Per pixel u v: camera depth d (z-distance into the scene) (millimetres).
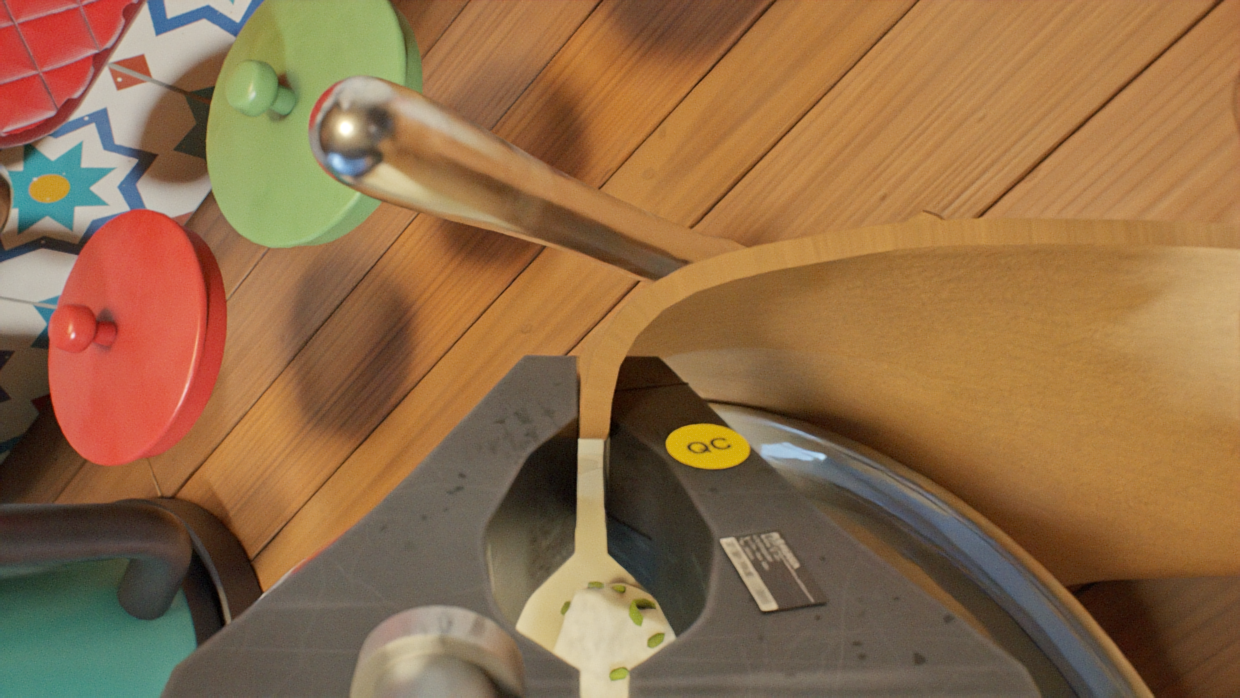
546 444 151
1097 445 221
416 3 501
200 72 508
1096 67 325
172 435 361
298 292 519
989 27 346
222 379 543
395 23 316
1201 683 287
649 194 411
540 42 454
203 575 500
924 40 357
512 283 444
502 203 229
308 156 324
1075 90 328
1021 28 340
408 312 475
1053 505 246
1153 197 311
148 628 461
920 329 195
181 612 477
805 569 124
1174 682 291
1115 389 201
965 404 222
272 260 534
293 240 328
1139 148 315
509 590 146
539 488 152
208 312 355
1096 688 217
